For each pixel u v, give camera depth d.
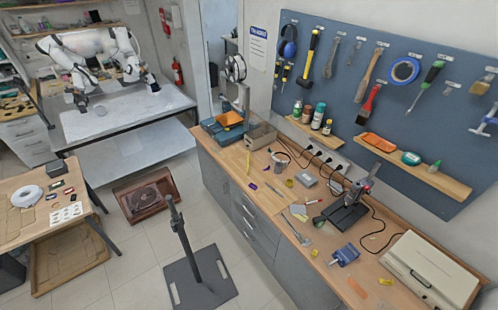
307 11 1.259
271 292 1.834
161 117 2.288
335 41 1.130
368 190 1.166
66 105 2.384
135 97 2.517
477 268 1.071
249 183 1.537
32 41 2.911
